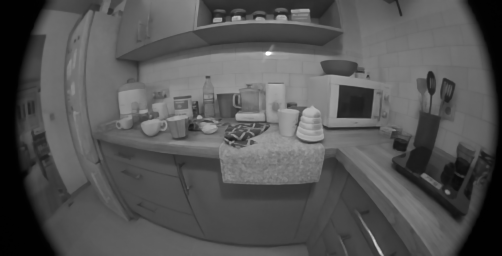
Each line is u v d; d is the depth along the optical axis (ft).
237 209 1.852
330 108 1.928
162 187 1.857
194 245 2.274
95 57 1.471
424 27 0.696
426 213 0.242
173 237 2.339
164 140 1.616
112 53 1.995
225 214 1.904
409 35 1.131
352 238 0.861
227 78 3.215
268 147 1.454
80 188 1.980
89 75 1.416
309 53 2.971
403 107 1.683
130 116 2.333
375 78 2.496
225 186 1.737
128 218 2.174
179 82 3.273
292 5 2.234
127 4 1.683
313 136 1.475
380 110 1.742
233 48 3.027
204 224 2.040
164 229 2.499
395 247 0.321
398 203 0.456
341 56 2.921
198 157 1.642
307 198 1.759
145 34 1.843
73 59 0.978
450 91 0.522
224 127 2.241
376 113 1.896
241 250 2.322
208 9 2.281
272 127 2.179
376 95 1.818
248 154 1.423
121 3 2.432
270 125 2.340
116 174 1.965
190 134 1.886
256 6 2.362
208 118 2.719
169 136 1.773
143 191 1.965
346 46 2.857
